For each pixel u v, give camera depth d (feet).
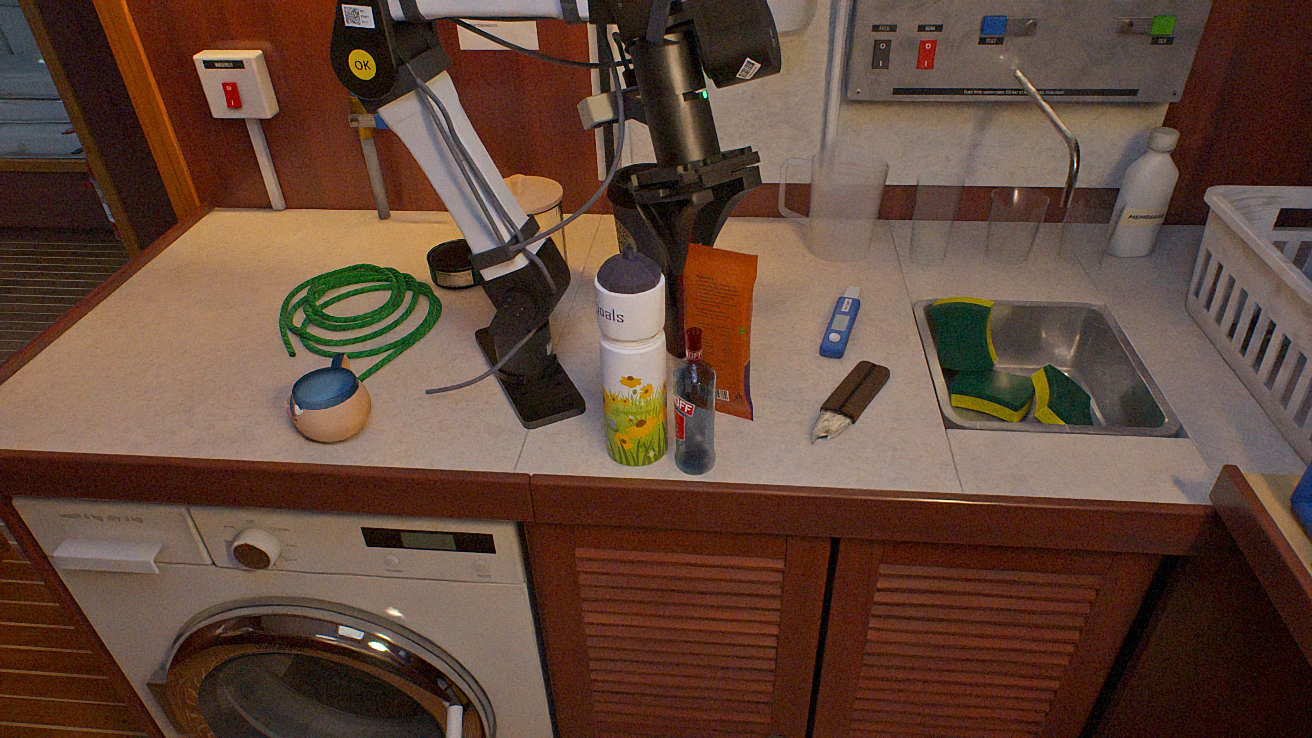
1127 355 3.170
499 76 3.921
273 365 3.256
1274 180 3.870
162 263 3.958
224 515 3.116
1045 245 3.890
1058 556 2.770
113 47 3.974
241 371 3.228
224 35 3.929
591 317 3.481
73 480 2.810
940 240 3.955
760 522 2.627
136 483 2.789
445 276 3.651
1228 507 2.341
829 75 3.730
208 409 3.040
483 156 2.709
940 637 3.086
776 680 3.300
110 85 7.344
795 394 3.028
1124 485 2.614
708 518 2.638
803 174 4.007
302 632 3.307
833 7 3.566
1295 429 2.705
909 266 3.762
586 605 3.160
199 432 2.935
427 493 2.690
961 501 2.507
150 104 4.124
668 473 2.709
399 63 2.446
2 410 3.065
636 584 3.058
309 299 3.542
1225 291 3.121
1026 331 3.538
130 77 4.053
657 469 2.725
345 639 3.320
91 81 7.339
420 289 3.651
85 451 2.868
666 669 3.345
